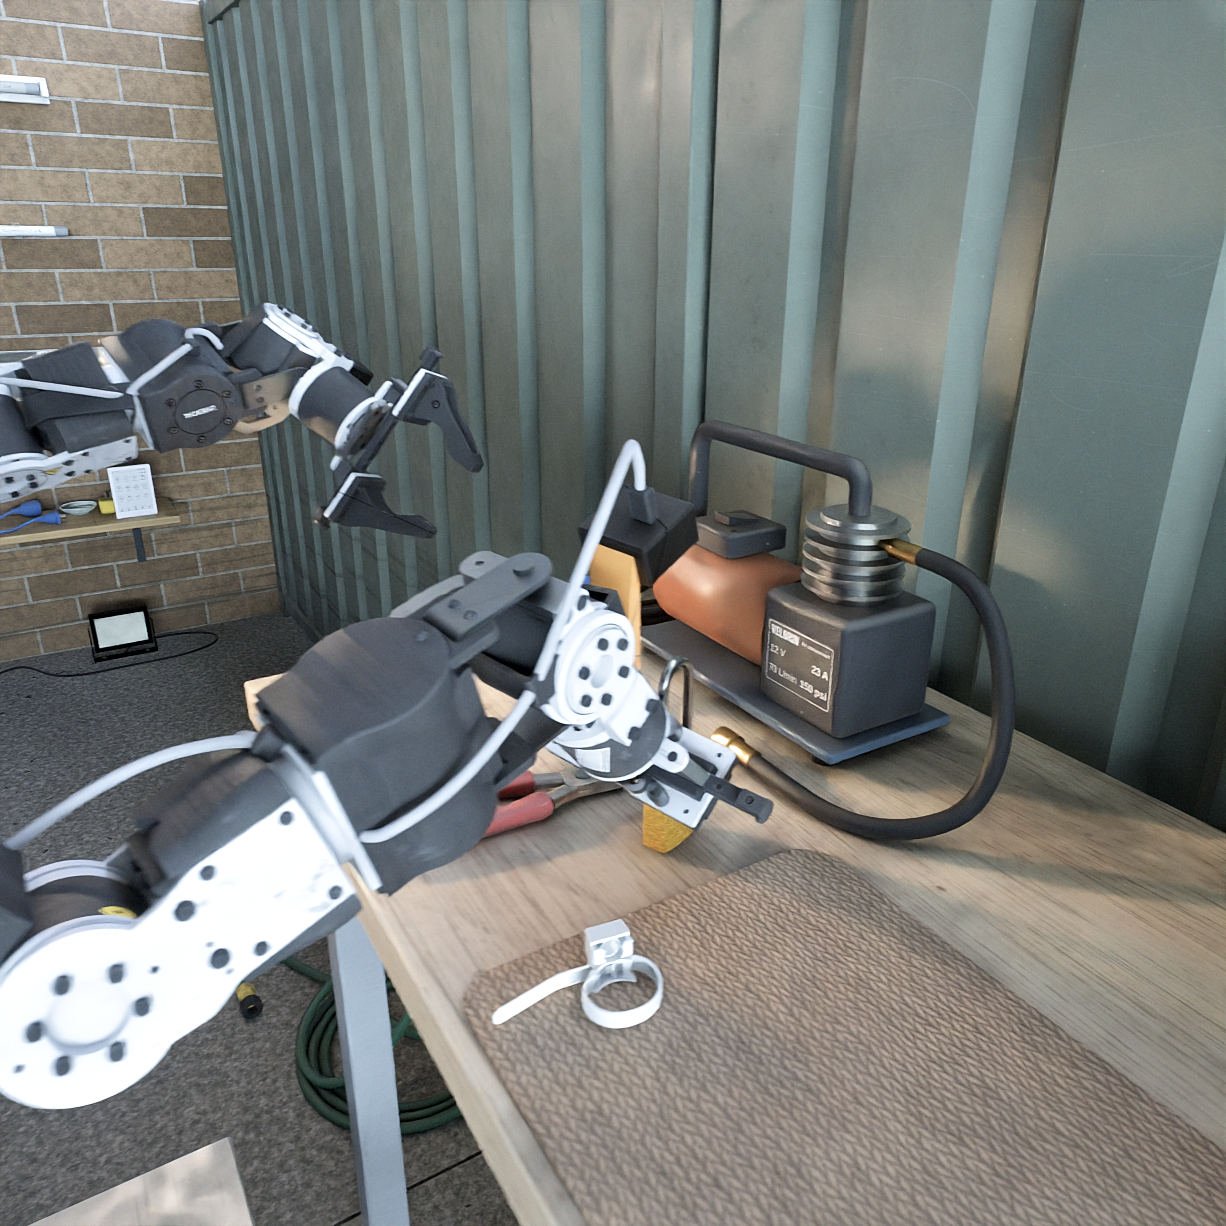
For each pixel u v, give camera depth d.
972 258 0.759
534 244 1.390
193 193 2.833
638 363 1.176
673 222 1.038
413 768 0.376
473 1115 0.434
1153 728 0.714
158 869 0.338
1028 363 0.725
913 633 0.679
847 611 0.667
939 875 0.565
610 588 0.470
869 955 0.499
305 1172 1.380
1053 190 0.685
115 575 3.048
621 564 0.459
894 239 0.810
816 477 0.976
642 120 1.079
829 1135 0.401
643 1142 0.397
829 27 0.848
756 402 1.000
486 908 0.534
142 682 2.838
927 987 0.479
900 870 0.569
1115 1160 0.392
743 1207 0.371
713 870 0.567
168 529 3.086
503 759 0.444
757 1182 0.381
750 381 1.002
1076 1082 0.427
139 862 0.351
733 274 0.994
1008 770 0.675
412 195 1.688
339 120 1.950
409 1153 1.408
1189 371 0.627
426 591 0.441
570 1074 0.428
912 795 0.644
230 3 2.432
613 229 1.169
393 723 0.356
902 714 0.702
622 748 0.480
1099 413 0.684
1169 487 0.653
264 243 2.672
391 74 1.667
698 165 1.001
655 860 0.576
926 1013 0.463
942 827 0.582
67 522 2.776
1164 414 0.646
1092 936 0.518
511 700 0.769
